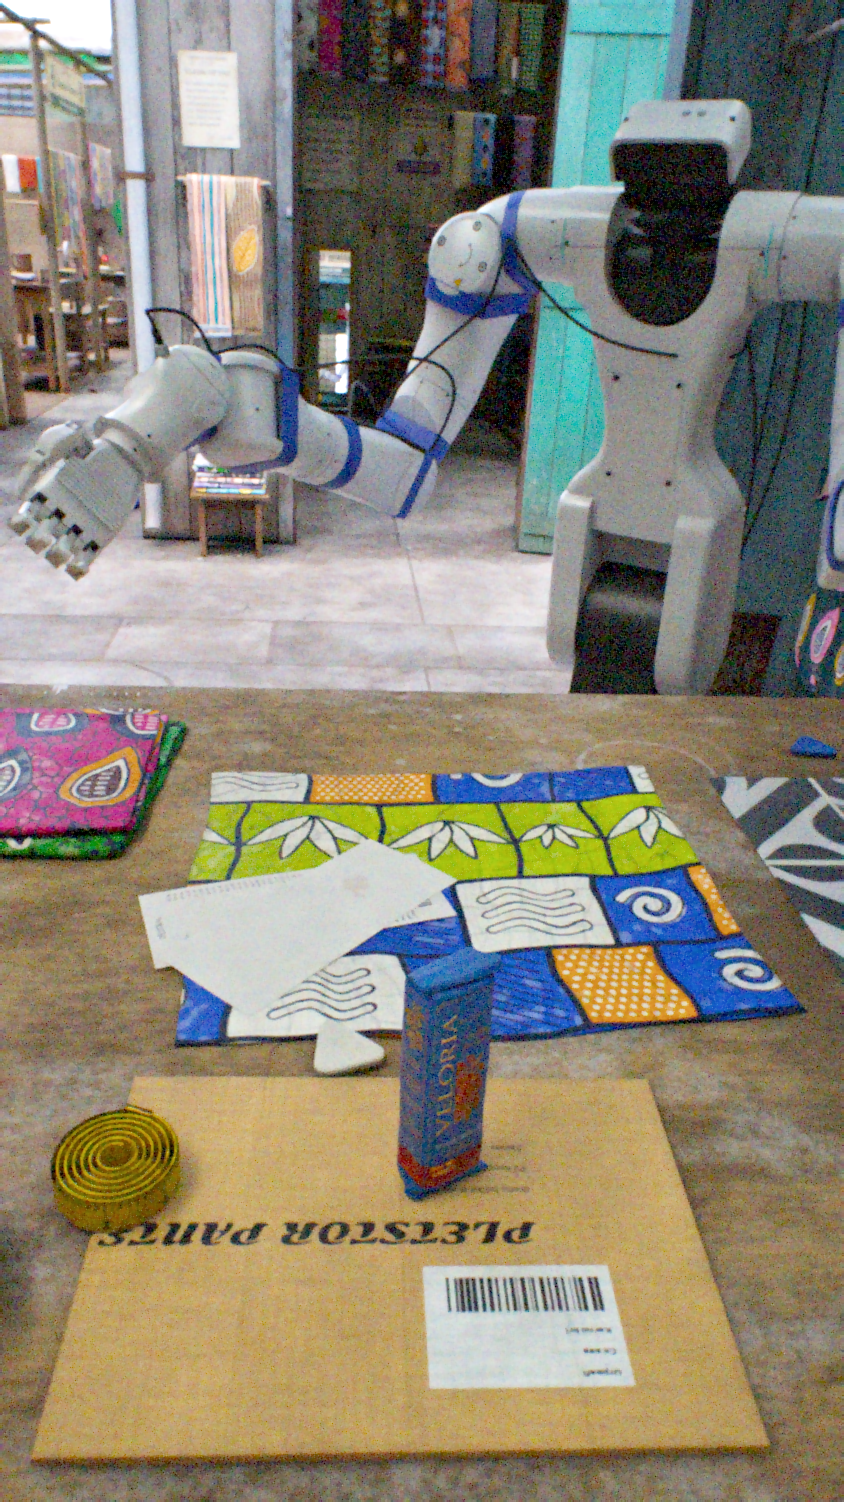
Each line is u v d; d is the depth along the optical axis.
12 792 0.735
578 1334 0.403
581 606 1.328
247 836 0.726
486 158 7.373
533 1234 0.442
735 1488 0.359
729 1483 0.360
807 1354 0.404
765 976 0.613
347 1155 0.475
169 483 4.496
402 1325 0.402
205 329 4.158
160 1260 0.422
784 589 2.137
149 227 4.069
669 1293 0.420
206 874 0.681
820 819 0.788
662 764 0.862
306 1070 0.528
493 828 0.753
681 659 1.271
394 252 7.701
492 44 7.077
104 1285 0.411
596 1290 0.420
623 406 1.198
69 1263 0.423
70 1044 0.536
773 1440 0.374
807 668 1.901
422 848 0.724
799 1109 0.521
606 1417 0.374
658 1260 0.434
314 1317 0.403
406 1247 0.433
